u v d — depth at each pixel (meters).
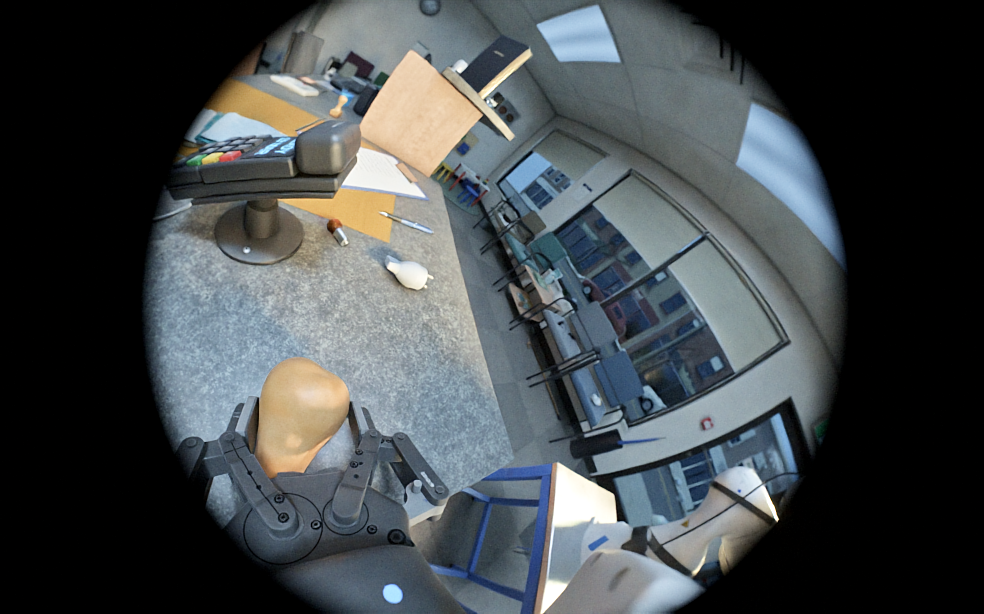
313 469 0.096
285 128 0.207
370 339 0.205
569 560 0.202
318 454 0.106
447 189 3.011
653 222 1.728
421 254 0.364
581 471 1.504
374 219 0.308
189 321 0.061
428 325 0.286
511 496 0.897
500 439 0.260
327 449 0.113
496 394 1.340
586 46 0.985
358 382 0.169
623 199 1.995
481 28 1.465
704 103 0.626
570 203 2.457
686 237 1.475
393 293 0.266
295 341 0.138
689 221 1.461
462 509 0.684
